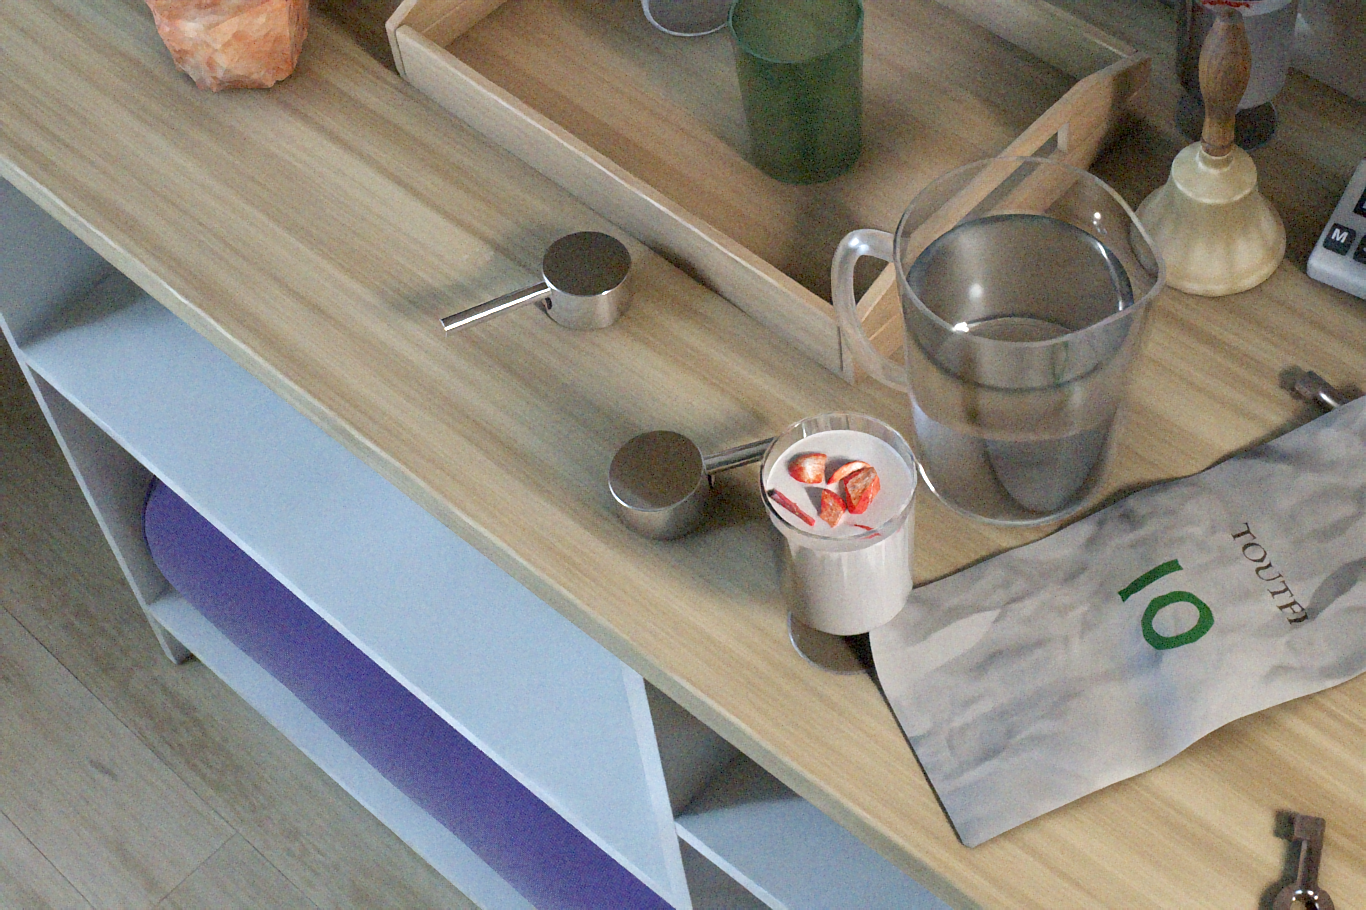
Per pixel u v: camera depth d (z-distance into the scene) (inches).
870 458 38.53
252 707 82.24
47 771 81.33
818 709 39.97
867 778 38.86
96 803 80.13
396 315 47.90
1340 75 48.69
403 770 69.09
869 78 50.59
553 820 64.90
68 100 54.07
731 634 41.32
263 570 72.50
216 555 73.69
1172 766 38.11
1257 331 44.44
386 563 62.86
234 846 78.24
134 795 80.19
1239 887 36.33
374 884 76.53
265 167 51.55
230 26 51.44
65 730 82.50
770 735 39.73
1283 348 44.05
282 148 51.91
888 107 49.88
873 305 43.75
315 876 77.02
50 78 54.72
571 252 47.11
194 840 78.60
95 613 86.09
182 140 52.55
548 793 57.13
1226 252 44.96
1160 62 50.03
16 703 83.60
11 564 88.24
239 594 73.09
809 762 39.24
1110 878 36.83
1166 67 49.90
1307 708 38.47
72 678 84.10
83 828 79.46
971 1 50.94
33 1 56.88
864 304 43.82
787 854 49.63
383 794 74.31
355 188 50.69
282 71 53.34
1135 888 36.63
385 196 50.39
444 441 45.38
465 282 48.29
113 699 83.22
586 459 44.59
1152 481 42.34
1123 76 47.11
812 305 44.28
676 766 49.37
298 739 76.22
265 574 72.43
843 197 48.20
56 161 52.63
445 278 48.45
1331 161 47.28
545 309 47.35
